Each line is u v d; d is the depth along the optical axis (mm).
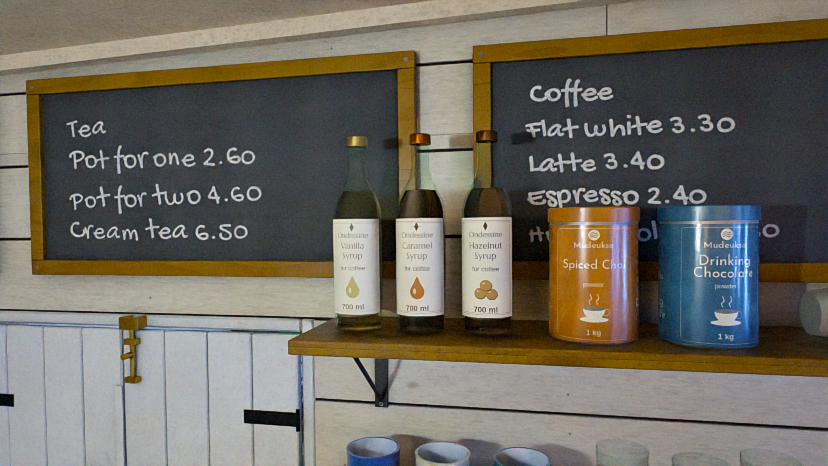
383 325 884
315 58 966
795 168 825
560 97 892
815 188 820
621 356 686
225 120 1016
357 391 992
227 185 1019
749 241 689
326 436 1007
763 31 819
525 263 902
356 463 818
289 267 988
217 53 1028
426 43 946
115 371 1081
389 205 957
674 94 856
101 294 1097
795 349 690
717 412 869
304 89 982
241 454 1030
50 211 1102
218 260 1024
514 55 895
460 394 953
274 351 1009
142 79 1038
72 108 1084
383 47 962
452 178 944
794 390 845
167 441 1062
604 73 877
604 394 903
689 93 852
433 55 944
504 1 887
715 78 843
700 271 697
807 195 823
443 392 959
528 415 930
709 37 834
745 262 688
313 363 1009
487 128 908
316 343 770
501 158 914
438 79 943
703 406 873
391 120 951
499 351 717
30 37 1003
